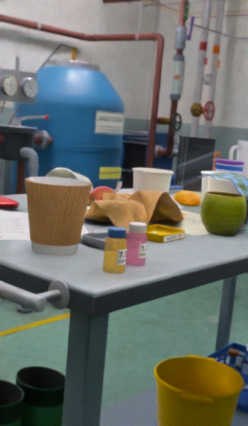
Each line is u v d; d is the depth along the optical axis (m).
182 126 4.911
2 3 3.776
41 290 0.799
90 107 3.446
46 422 1.290
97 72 3.602
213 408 1.582
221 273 0.977
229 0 4.544
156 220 1.244
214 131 4.719
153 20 4.946
